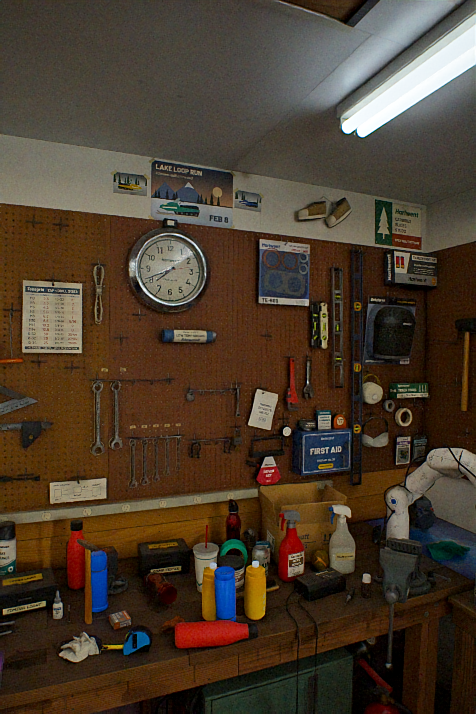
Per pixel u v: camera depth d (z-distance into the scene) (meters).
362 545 2.145
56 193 1.864
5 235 1.774
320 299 2.324
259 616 1.524
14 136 1.798
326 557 1.875
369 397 2.381
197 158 2.023
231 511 1.990
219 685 1.577
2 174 1.786
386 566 1.597
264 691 1.593
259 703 1.589
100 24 1.164
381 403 2.485
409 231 2.567
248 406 2.185
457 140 1.793
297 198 2.292
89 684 1.236
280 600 1.659
